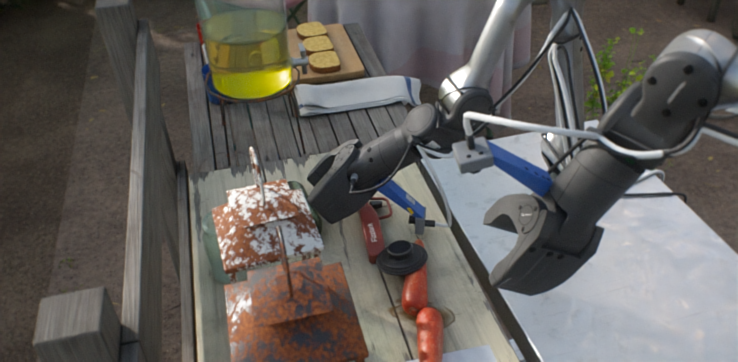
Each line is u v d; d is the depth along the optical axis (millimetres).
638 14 3851
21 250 2397
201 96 1663
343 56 1772
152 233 987
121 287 2241
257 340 657
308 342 664
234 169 1285
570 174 694
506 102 2658
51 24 3908
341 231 1137
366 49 1851
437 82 2424
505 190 1247
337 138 1506
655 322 995
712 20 3740
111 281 2263
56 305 722
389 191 1067
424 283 993
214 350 946
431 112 988
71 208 2573
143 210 947
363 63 1788
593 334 979
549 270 744
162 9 4041
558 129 611
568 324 994
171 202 1694
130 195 972
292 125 1553
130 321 785
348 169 1055
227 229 848
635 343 965
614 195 680
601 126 655
